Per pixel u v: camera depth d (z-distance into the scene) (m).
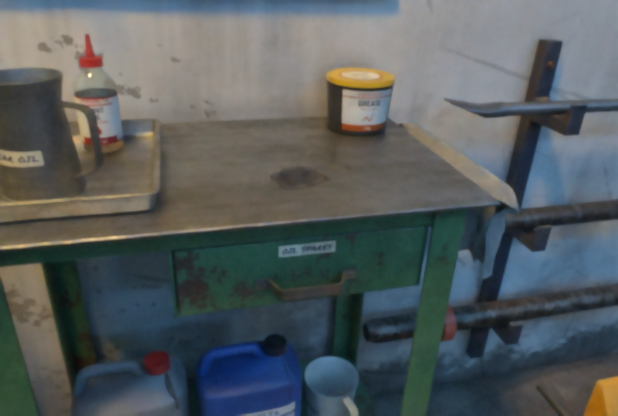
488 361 1.522
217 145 0.852
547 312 1.313
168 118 0.958
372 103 0.892
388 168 0.790
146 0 0.860
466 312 1.261
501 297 1.411
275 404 0.910
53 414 1.199
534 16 1.056
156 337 1.176
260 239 0.666
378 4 0.963
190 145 0.848
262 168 0.771
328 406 1.031
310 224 0.675
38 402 1.173
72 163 0.645
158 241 0.629
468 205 0.684
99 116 0.761
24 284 1.034
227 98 0.970
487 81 1.096
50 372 1.145
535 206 1.293
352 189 0.715
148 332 1.164
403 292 1.309
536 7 1.048
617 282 1.510
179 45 0.906
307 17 0.940
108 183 0.695
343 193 0.702
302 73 0.985
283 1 0.917
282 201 0.673
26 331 1.083
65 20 0.843
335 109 0.917
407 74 1.042
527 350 1.546
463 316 1.254
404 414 0.896
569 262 1.418
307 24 0.946
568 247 1.390
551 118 1.065
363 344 1.357
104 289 1.086
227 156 0.809
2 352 0.638
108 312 1.114
